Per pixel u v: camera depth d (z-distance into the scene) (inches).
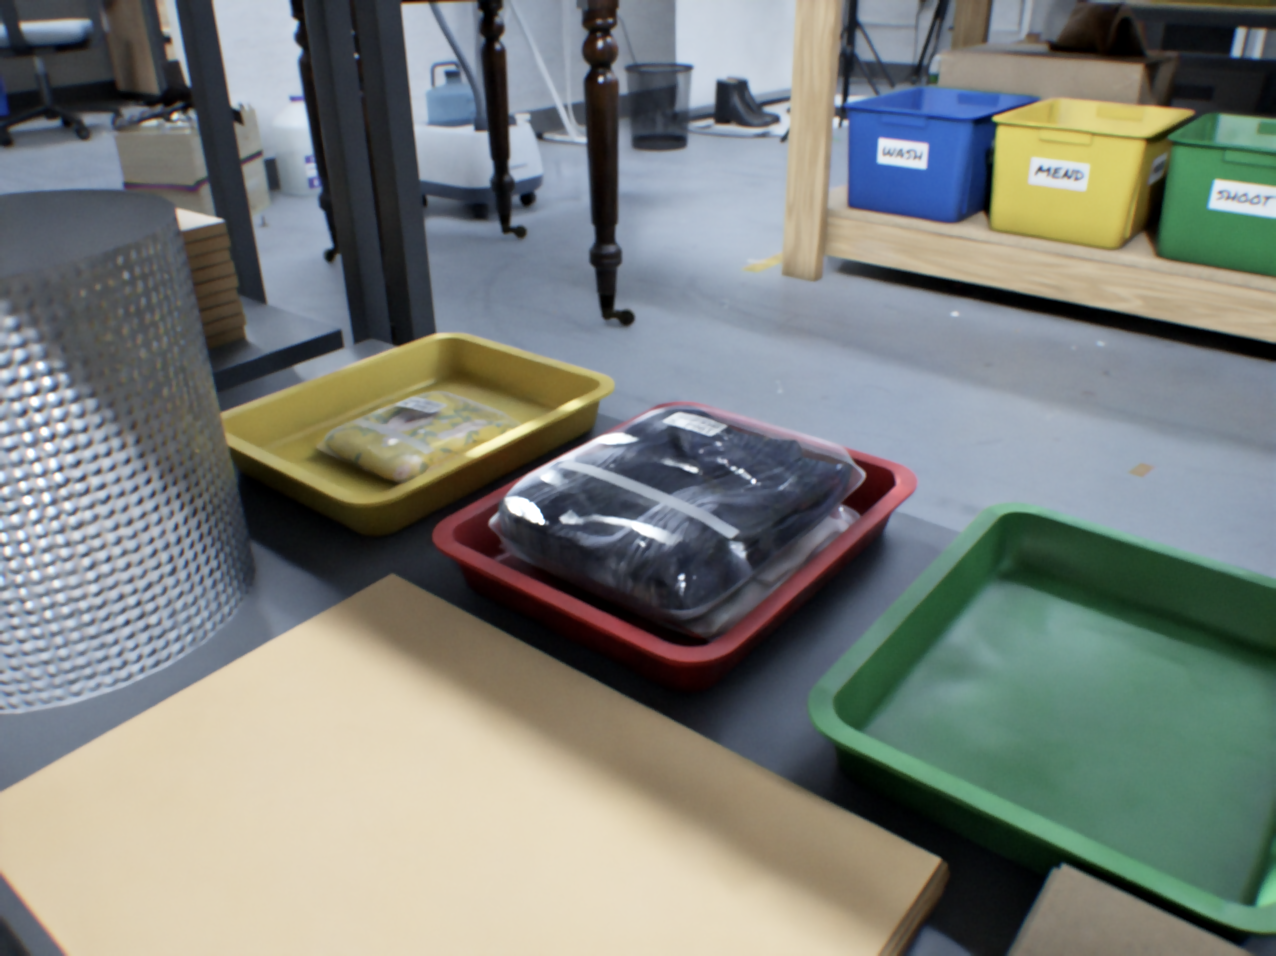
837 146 148.17
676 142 145.77
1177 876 21.36
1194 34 177.04
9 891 21.52
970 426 62.09
